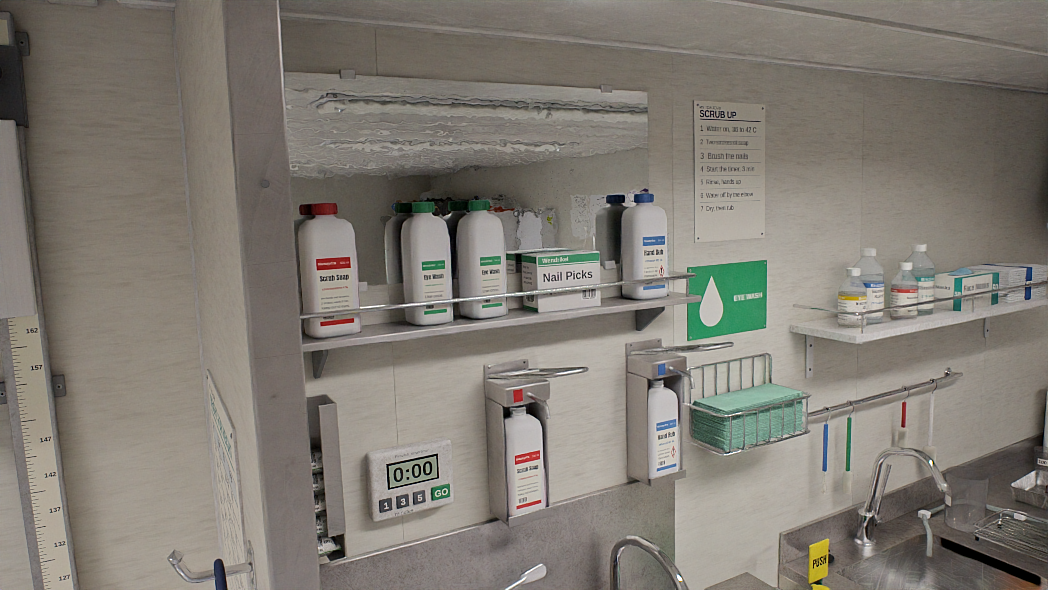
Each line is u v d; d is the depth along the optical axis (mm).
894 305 1674
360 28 1116
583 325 1378
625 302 1324
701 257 1511
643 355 1425
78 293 962
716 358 1560
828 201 1694
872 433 1868
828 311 1571
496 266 1181
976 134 1981
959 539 1800
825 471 1720
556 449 1375
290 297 507
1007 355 2177
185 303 1030
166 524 1044
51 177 933
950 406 2043
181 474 1048
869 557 1737
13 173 866
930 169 1886
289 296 507
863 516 1786
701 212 1495
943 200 1929
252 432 557
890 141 1791
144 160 986
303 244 1038
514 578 1339
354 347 1160
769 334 1636
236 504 719
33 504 928
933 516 1935
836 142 1689
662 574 1524
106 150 962
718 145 1501
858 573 1721
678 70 1434
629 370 1426
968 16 1147
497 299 1188
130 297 994
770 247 1611
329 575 1160
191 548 1064
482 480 1301
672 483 1513
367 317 1166
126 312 993
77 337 966
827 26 1203
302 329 1116
